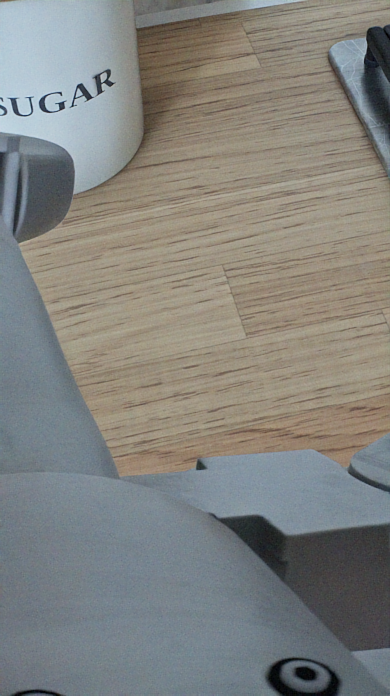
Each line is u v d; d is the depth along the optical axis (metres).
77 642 0.056
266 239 0.472
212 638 0.059
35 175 0.207
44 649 0.056
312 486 0.126
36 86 0.426
